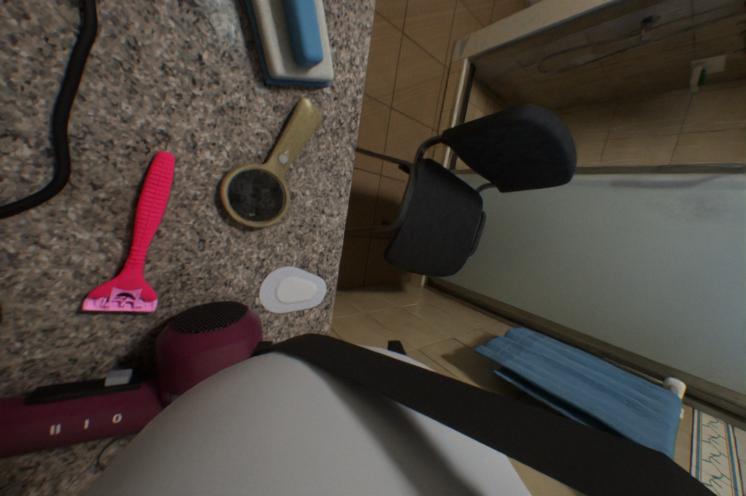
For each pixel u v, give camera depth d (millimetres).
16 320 191
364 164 1316
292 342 60
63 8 175
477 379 785
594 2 1036
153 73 206
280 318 313
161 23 204
